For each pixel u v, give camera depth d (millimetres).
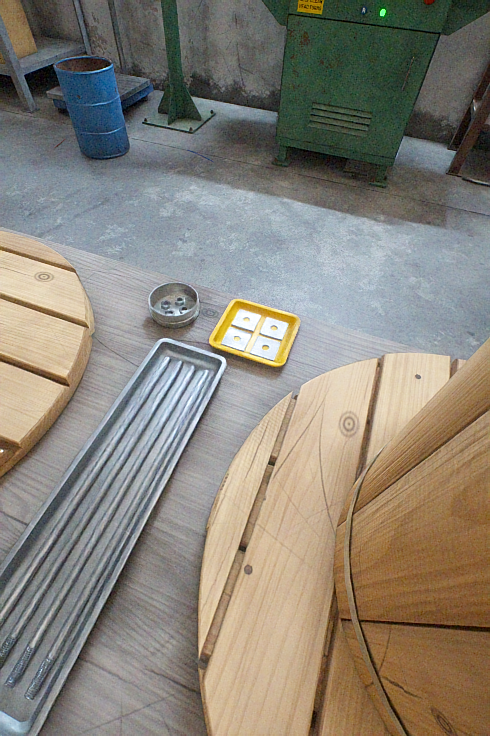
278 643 302
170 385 503
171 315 555
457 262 1401
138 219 1497
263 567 336
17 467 435
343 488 383
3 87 2360
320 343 572
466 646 149
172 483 430
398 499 221
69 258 677
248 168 1806
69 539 378
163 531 398
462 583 149
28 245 638
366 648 257
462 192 1740
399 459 245
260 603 319
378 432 425
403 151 1996
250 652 298
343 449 410
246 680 288
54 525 395
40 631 331
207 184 1694
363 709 280
